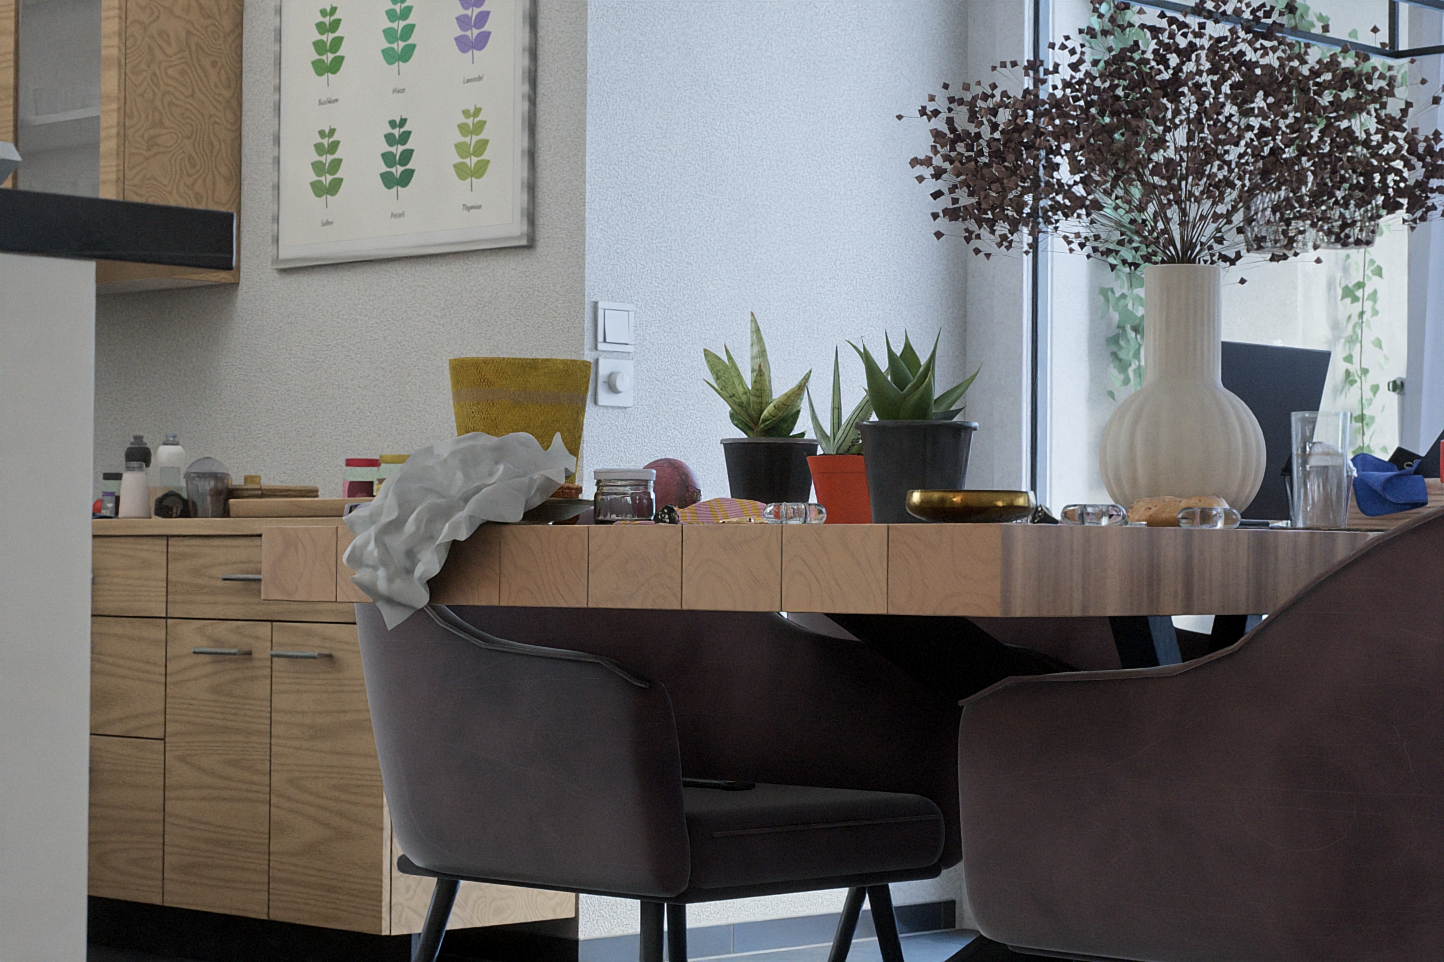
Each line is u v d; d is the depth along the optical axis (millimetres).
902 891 6271
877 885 3526
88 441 1541
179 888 5727
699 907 5867
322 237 6182
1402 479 4110
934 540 2593
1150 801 2657
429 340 5975
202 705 5693
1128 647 3165
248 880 5587
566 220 5718
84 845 1536
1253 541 2792
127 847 5842
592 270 5693
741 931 5931
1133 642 3156
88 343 1541
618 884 3229
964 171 3375
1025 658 3725
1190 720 2625
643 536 2830
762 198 6010
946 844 3506
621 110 5749
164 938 5863
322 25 6198
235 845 5615
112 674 5888
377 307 6084
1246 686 2585
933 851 3476
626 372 5738
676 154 5848
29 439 1517
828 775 3628
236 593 5631
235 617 5631
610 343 5720
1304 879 2558
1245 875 2595
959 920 6394
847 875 3393
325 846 5439
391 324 6054
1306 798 2549
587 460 5679
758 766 3704
